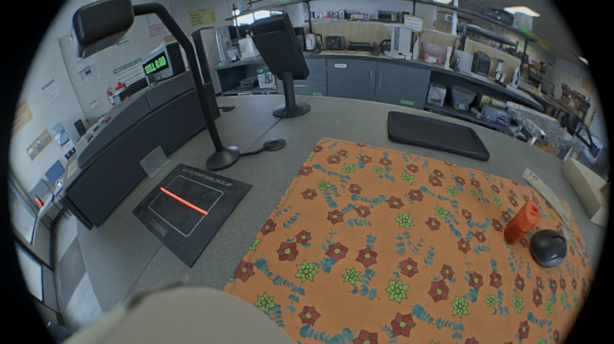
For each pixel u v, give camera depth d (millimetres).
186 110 367
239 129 407
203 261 179
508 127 1254
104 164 210
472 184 224
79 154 172
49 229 981
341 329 125
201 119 417
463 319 105
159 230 207
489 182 222
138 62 2436
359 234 193
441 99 1508
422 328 112
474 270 136
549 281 82
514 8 1431
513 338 66
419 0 1102
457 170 250
